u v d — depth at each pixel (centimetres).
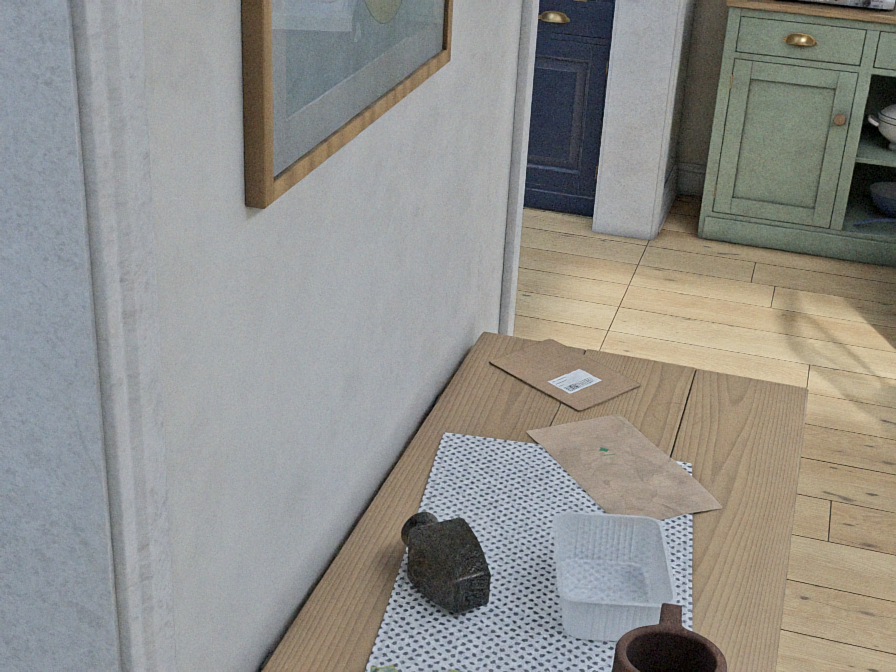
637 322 421.4
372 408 180.6
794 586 298.9
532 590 164.6
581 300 434.8
